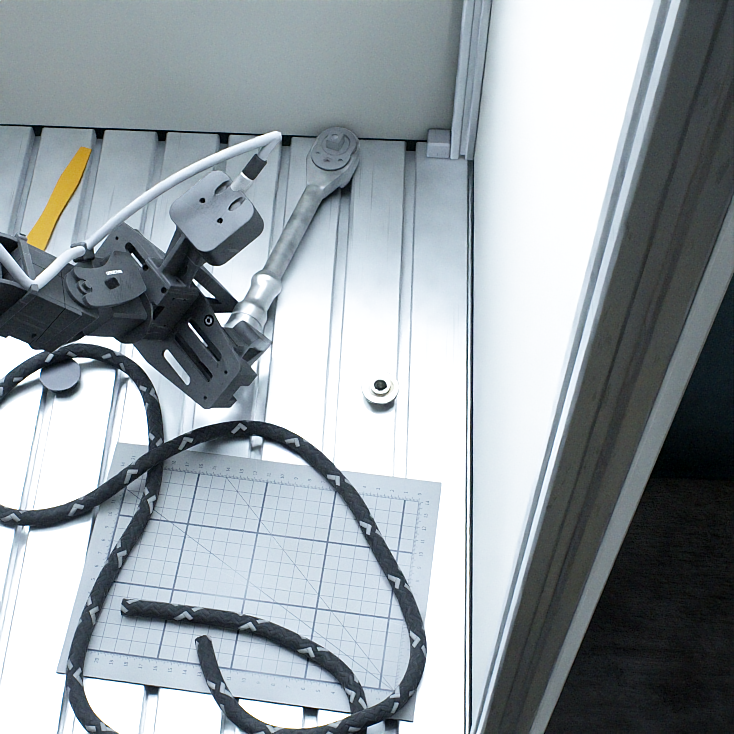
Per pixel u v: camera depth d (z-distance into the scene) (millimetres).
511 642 468
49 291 816
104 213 1106
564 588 425
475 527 934
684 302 289
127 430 1002
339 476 968
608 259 280
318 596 932
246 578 939
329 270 1079
